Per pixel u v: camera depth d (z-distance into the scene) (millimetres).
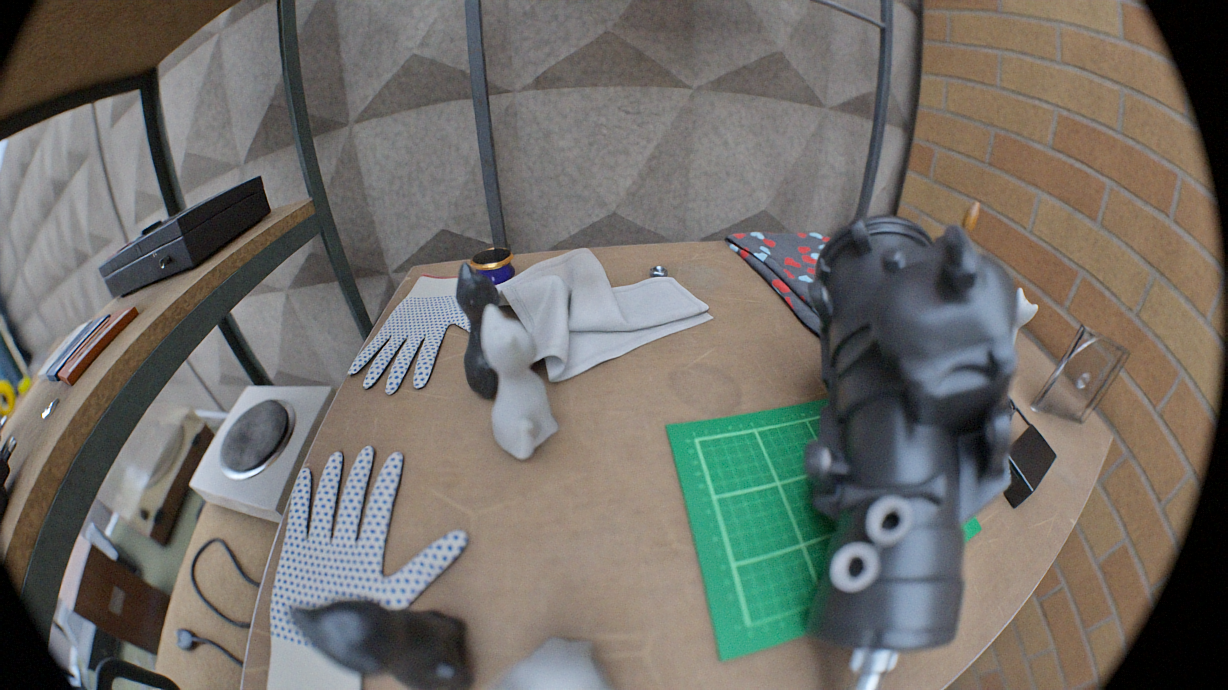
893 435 129
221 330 438
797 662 110
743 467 226
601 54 452
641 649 134
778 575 157
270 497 309
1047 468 114
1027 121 221
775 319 376
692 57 475
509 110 504
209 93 338
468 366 284
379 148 498
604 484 228
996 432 76
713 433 254
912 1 351
